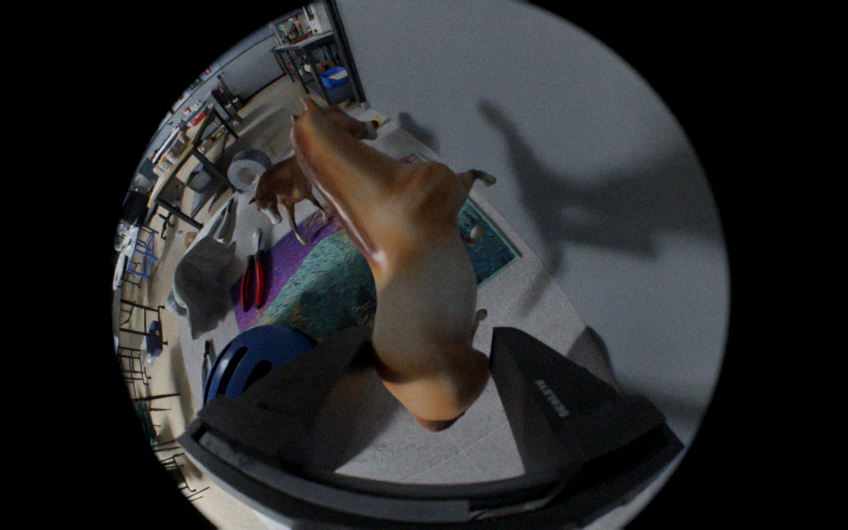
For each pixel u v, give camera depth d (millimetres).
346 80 1520
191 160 2216
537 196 203
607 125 80
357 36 186
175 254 1458
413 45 150
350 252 294
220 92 1768
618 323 178
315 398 58
